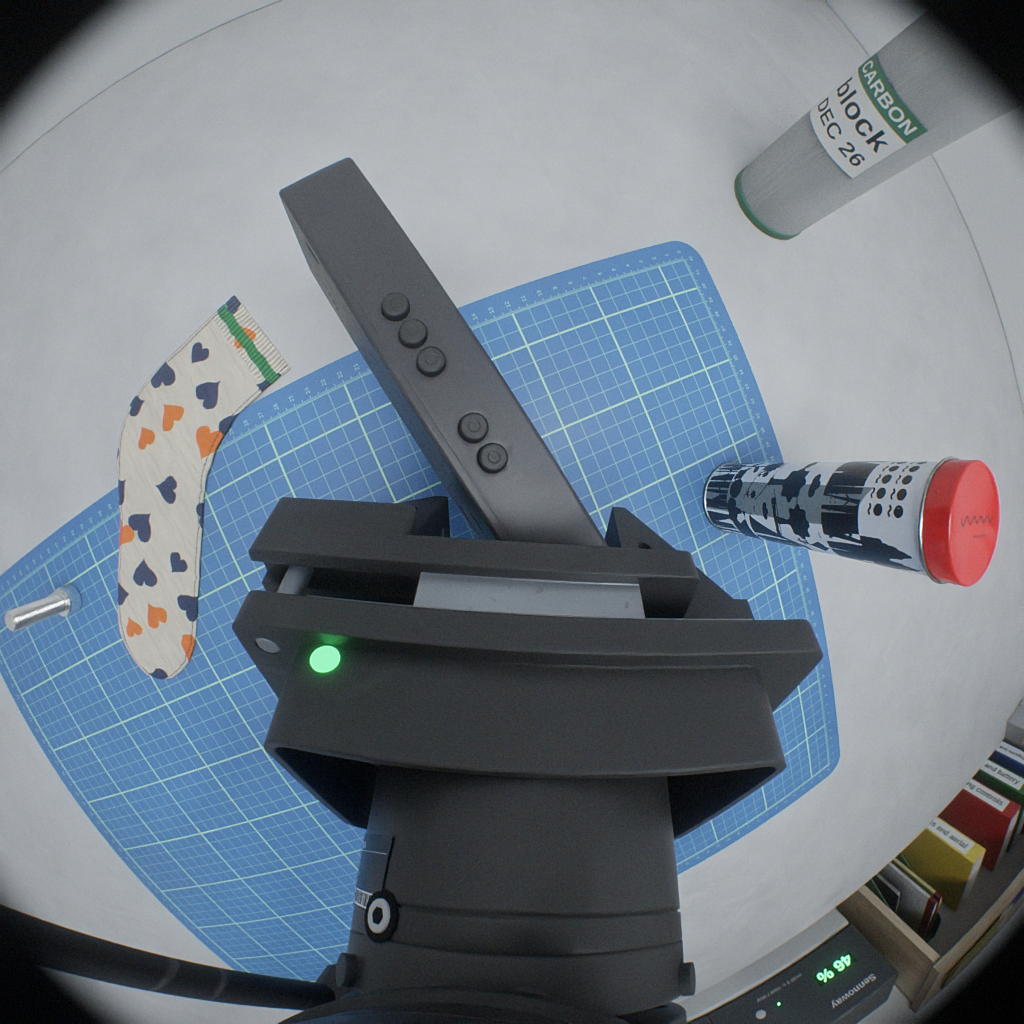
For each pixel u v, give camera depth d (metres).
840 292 0.277
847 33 0.264
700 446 0.266
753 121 0.257
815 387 0.279
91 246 0.200
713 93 0.250
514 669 0.070
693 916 0.312
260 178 0.216
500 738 0.061
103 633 0.222
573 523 0.123
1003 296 0.300
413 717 0.063
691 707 0.065
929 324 0.296
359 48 0.212
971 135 0.229
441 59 0.222
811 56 0.260
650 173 0.250
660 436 0.262
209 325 0.220
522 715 0.064
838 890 0.349
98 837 0.230
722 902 0.316
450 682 0.068
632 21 0.236
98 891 0.231
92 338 0.208
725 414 0.267
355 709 0.063
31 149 0.172
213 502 0.229
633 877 0.051
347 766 0.094
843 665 0.304
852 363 0.283
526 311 0.245
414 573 0.084
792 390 0.276
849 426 0.286
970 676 0.346
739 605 0.108
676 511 0.267
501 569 0.082
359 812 0.098
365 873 0.057
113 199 0.198
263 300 0.225
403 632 0.070
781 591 0.284
